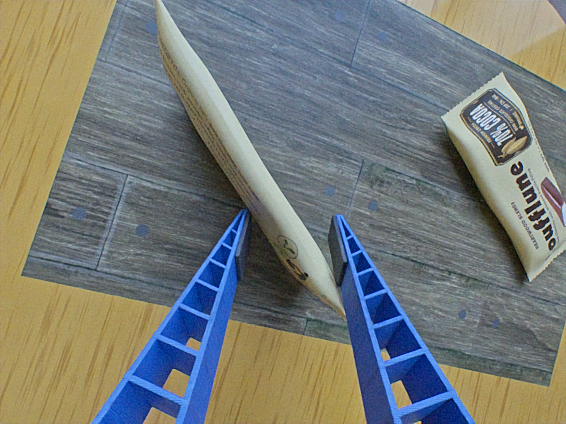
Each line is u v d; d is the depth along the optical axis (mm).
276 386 158
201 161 147
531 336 199
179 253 145
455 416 54
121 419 54
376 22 167
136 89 139
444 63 178
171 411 60
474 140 167
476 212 186
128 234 140
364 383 68
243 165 93
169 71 95
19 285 130
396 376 69
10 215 129
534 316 199
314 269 101
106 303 138
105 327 138
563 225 181
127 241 140
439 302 181
